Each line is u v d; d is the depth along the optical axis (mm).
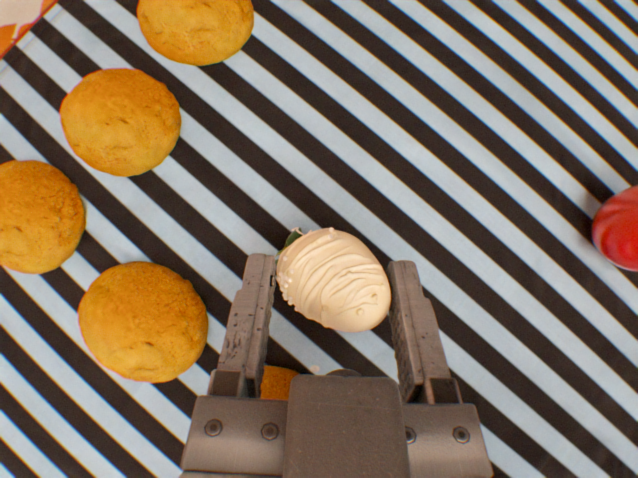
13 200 206
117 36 248
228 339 123
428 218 242
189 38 229
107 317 200
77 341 226
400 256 239
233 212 238
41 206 212
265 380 213
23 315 227
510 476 226
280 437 92
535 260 241
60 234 218
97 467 218
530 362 234
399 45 254
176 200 238
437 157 246
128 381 225
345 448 74
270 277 147
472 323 236
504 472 226
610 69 259
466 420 97
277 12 254
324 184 242
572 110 254
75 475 217
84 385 223
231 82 247
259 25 252
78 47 247
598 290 241
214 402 99
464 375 232
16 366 223
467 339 235
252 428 94
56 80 244
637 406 233
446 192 244
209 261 234
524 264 241
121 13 250
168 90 245
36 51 246
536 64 257
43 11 246
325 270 144
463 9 259
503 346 235
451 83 253
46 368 224
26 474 216
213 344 229
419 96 251
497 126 250
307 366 230
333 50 252
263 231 238
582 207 247
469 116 250
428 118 249
